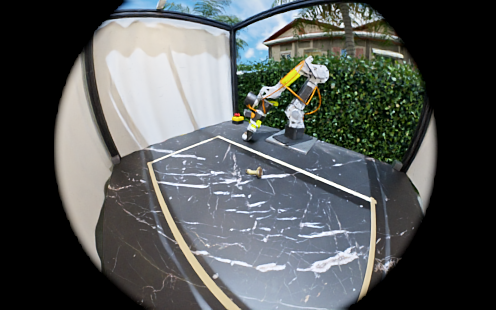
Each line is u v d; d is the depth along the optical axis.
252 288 0.120
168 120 0.680
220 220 0.244
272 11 0.437
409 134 0.719
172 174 0.389
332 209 0.244
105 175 0.318
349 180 0.326
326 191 0.301
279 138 0.601
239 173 0.398
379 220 0.176
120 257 0.119
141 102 0.513
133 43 0.345
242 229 0.224
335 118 1.489
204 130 0.823
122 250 0.134
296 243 0.187
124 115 0.458
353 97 1.194
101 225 0.228
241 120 0.926
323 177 0.356
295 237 0.199
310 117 1.781
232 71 0.841
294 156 0.485
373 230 0.161
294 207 0.267
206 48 0.656
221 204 0.285
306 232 0.205
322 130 1.618
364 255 0.123
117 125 0.449
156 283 0.103
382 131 1.008
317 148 0.544
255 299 0.103
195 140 0.664
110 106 0.391
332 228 0.200
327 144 0.582
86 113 0.259
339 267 0.123
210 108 0.872
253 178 0.374
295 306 0.084
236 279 0.134
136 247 0.152
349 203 0.248
